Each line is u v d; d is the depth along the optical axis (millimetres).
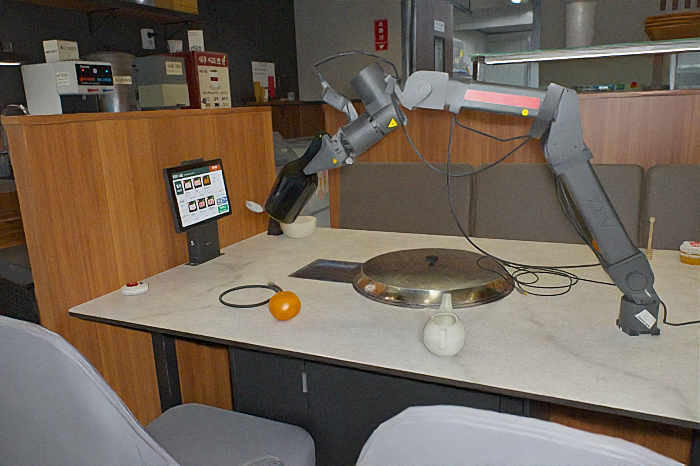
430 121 2188
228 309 1182
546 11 4237
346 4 4894
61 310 1211
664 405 754
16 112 2795
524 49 12384
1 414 792
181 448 1152
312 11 5045
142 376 1441
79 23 3095
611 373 846
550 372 856
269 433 1192
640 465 406
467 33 10983
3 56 2488
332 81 5122
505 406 1027
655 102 1850
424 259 1359
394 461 506
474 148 2140
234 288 1298
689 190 1845
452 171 2180
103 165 1286
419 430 485
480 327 1036
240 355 1279
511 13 8996
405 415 490
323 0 4976
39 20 2881
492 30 12195
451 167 2180
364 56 4935
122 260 1356
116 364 1360
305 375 1203
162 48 3671
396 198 2292
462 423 463
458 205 2182
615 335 978
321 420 1222
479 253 1397
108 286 1322
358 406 1170
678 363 868
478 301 1159
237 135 1738
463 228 2183
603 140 1943
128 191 1358
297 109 5286
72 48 2797
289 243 1730
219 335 1048
